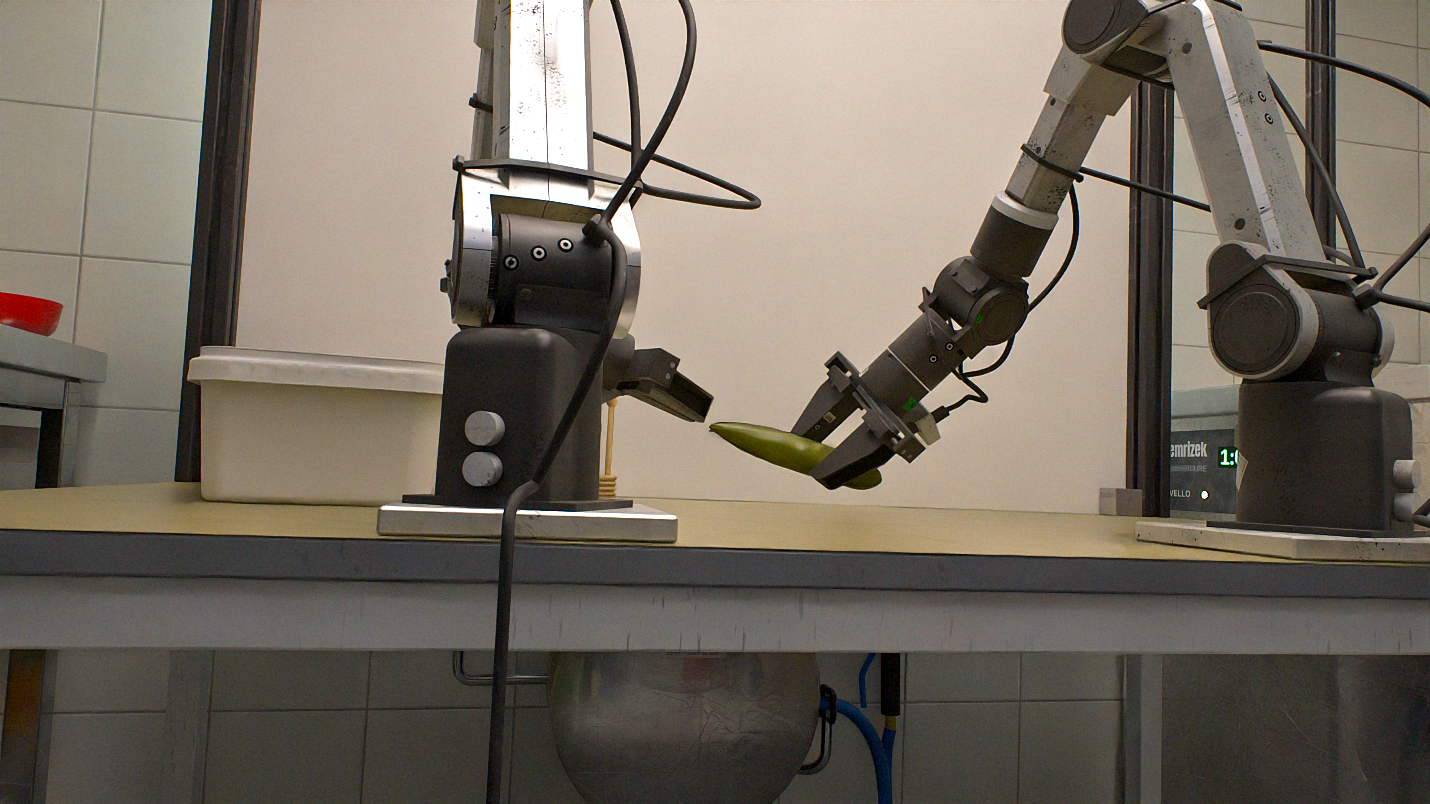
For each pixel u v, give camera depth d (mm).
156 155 1283
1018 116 1269
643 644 433
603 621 430
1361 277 614
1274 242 589
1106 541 615
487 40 665
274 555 394
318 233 1082
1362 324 576
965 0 1263
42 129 1255
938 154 1243
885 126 1230
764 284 1185
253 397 637
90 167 1265
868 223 1217
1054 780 1524
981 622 467
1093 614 479
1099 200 1287
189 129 1294
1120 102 762
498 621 377
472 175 495
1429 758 1026
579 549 420
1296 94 1702
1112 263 1285
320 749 1288
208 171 1025
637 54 1169
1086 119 764
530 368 444
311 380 640
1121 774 1551
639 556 425
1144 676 1214
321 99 1091
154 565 385
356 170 1094
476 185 489
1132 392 1265
